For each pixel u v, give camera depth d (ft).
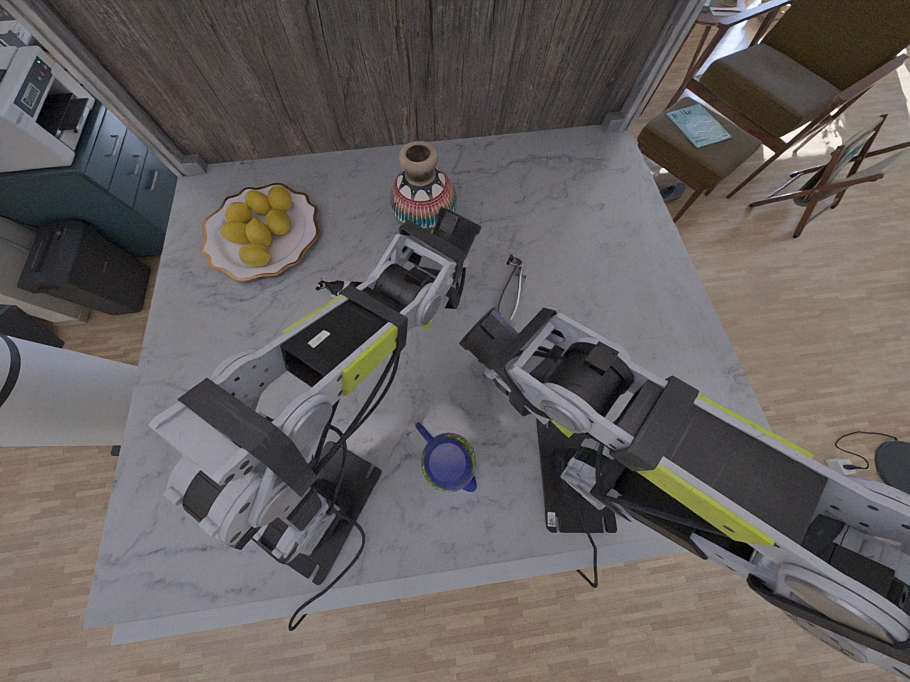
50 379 3.126
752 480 0.660
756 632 3.874
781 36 5.596
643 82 2.517
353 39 2.088
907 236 5.883
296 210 2.566
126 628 1.666
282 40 2.043
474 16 2.060
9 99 3.412
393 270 1.119
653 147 5.349
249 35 1.998
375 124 2.651
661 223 2.547
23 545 4.224
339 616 3.946
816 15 5.230
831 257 5.732
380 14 1.987
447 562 1.754
